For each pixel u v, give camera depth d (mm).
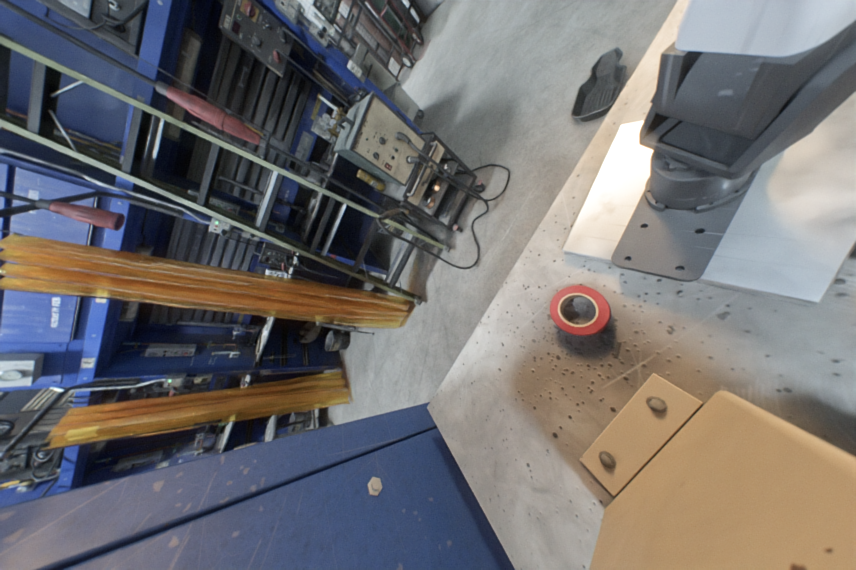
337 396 2591
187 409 2424
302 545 228
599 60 1164
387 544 260
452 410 368
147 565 179
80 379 1441
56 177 1066
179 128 1334
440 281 1754
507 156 1564
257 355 2197
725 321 188
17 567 157
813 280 156
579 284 277
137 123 1034
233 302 2197
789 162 176
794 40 94
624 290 243
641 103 277
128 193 1191
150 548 186
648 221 224
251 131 922
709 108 134
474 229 1622
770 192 179
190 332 2099
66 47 1415
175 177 1609
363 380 2245
